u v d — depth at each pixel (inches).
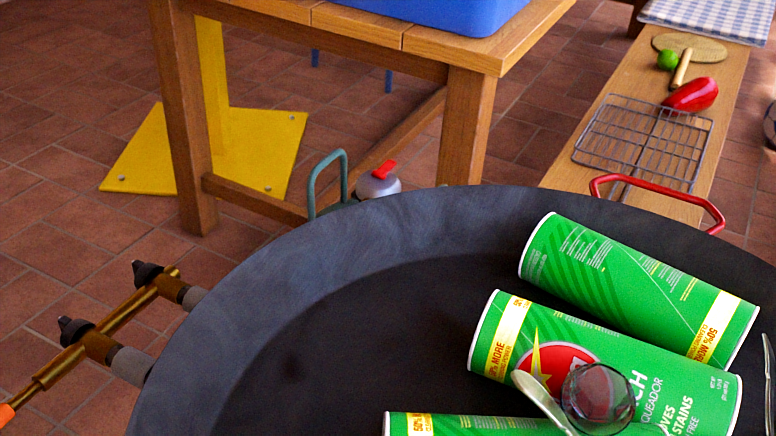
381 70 107.58
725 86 67.82
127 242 71.30
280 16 48.03
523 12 48.04
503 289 24.16
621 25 128.74
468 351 21.82
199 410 18.94
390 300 23.43
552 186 51.98
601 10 134.65
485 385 20.79
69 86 97.84
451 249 25.48
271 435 19.03
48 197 76.73
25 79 98.85
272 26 54.33
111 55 106.76
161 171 81.17
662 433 16.79
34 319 62.09
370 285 23.96
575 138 58.02
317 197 79.64
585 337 19.06
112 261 68.91
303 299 22.92
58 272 67.15
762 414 20.49
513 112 98.75
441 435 16.32
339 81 103.73
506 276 24.70
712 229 24.15
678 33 77.54
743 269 23.13
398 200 24.72
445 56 43.36
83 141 86.42
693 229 24.04
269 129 90.29
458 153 50.80
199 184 68.83
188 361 19.08
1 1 120.80
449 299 23.62
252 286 21.52
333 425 19.39
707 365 18.76
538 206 25.50
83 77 100.50
